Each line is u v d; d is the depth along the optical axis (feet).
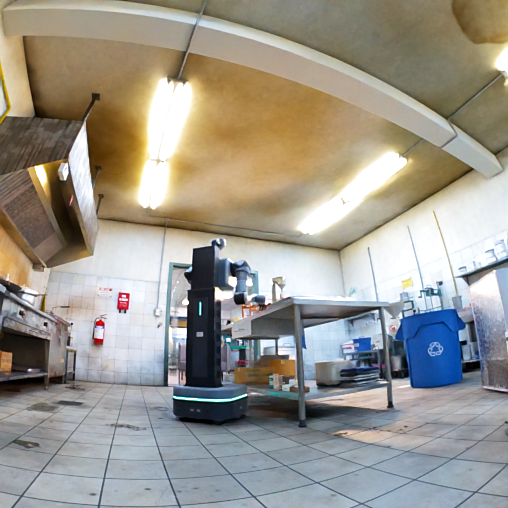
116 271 14.673
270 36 5.939
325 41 6.206
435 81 6.987
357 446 3.178
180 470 2.558
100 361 12.605
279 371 9.206
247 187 13.170
